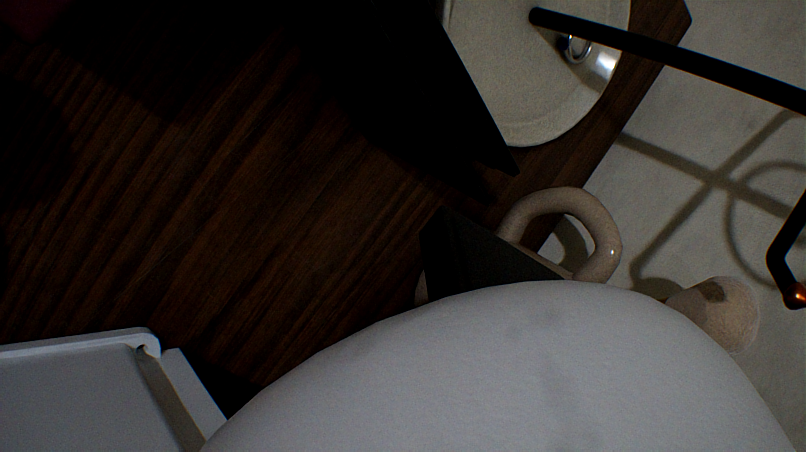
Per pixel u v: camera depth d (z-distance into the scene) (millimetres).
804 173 339
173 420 230
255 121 255
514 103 328
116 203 233
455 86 213
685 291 260
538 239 391
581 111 349
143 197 239
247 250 277
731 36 404
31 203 212
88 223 229
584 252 401
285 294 298
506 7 301
